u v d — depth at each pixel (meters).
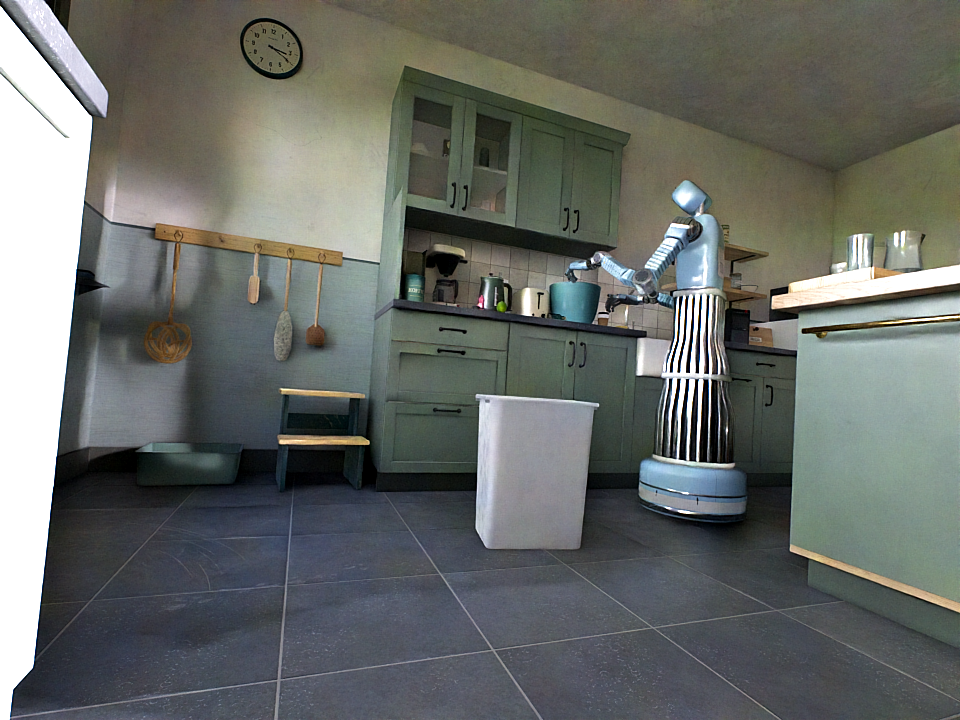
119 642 0.915
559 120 2.857
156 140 2.436
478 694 0.830
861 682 0.946
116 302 2.364
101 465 2.316
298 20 2.686
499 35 2.896
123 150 2.386
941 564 1.132
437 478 2.389
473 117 2.678
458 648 0.972
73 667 0.832
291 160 2.659
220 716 0.737
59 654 0.866
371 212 2.808
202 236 2.484
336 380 2.721
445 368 2.352
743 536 1.941
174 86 2.468
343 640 0.973
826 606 1.302
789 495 2.923
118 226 2.373
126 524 1.588
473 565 1.429
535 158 2.819
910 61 2.872
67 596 1.079
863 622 1.218
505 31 2.860
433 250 2.461
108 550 1.358
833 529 1.364
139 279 2.399
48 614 0.998
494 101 2.712
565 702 0.824
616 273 2.271
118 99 2.332
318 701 0.786
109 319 2.353
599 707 0.817
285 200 2.644
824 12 2.562
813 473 1.429
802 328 1.431
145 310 2.406
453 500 2.220
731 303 3.766
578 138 2.916
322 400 2.693
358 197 2.783
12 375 0.570
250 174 2.585
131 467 2.358
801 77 3.077
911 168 3.699
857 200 4.053
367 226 2.798
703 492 2.055
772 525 2.153
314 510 1.901
